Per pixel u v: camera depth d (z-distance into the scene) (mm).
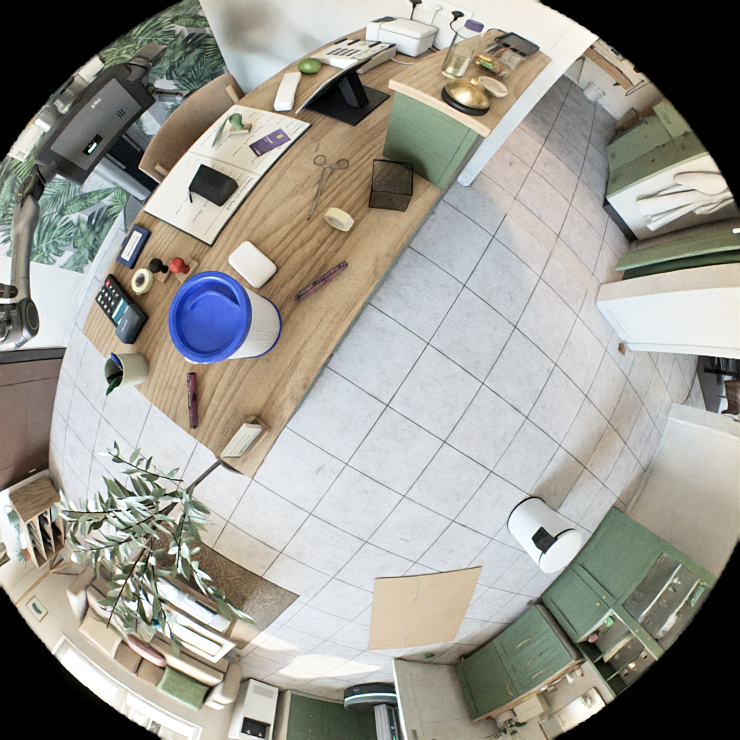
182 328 351
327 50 471
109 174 645
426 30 374
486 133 318
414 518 1409
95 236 1069
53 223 687
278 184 541
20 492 855
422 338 1333
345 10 381
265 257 543
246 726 847
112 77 182
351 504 1388
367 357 1331
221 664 1266
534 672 870
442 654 1558
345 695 1470
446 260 1306
